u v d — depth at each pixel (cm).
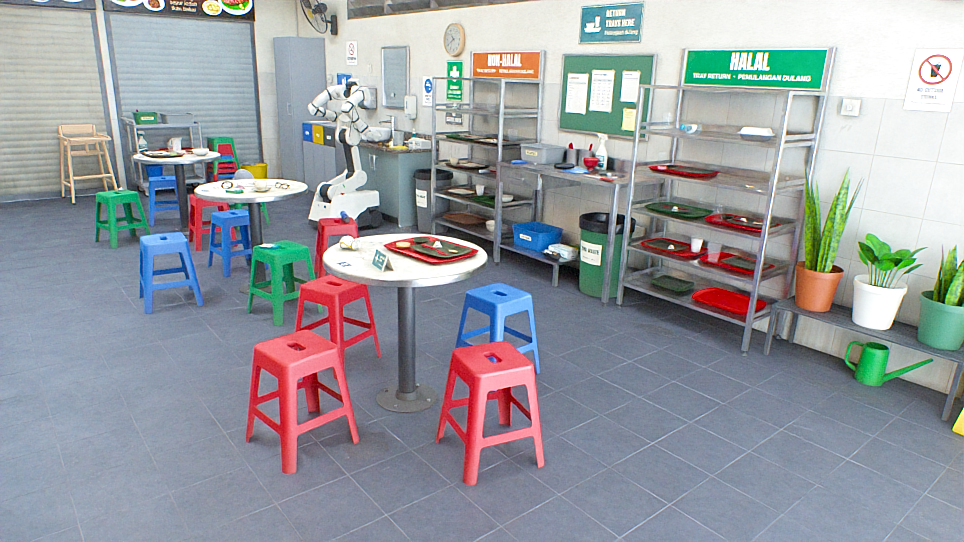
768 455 268.8
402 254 283.5
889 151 330.5
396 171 632.2
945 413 300.5
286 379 240.3
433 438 273.7
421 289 462.8
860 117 338.7
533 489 241.9
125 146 770.3
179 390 306.6
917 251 313.6
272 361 244.4
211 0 783.7
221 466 249.2
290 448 244.6
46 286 442.8
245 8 811.5
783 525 225.9
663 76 430.1
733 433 285.1
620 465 258.7
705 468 258.4
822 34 346.5
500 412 283.6
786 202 378.4
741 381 335.5
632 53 444.1
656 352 368.2
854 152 344.0
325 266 268.1
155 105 780.3
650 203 456.4
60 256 512.8
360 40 740.0
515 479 247.6
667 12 419.3
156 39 761.9
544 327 399.8
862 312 329.5
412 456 260.3
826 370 351.6
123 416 282.0
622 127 462.5
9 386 304.2
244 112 850.9
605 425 288.5
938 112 310.5
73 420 277.3
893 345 344.8
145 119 739.4
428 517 224.6
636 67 444.2
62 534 209.5
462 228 566.5
